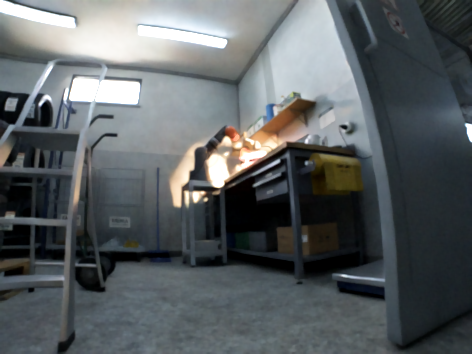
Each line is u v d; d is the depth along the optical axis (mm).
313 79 2244
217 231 3489
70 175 788
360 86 661
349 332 596
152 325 739
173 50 3309
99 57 3197
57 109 2991
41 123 2775
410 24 1011
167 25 2800
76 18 2420
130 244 2543
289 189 1513
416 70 863
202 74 3976
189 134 3697
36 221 653
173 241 3222
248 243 2219
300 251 1366
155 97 3631
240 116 4065
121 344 572
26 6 2210
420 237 574
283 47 2784
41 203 2644
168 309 936
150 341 609
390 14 923
